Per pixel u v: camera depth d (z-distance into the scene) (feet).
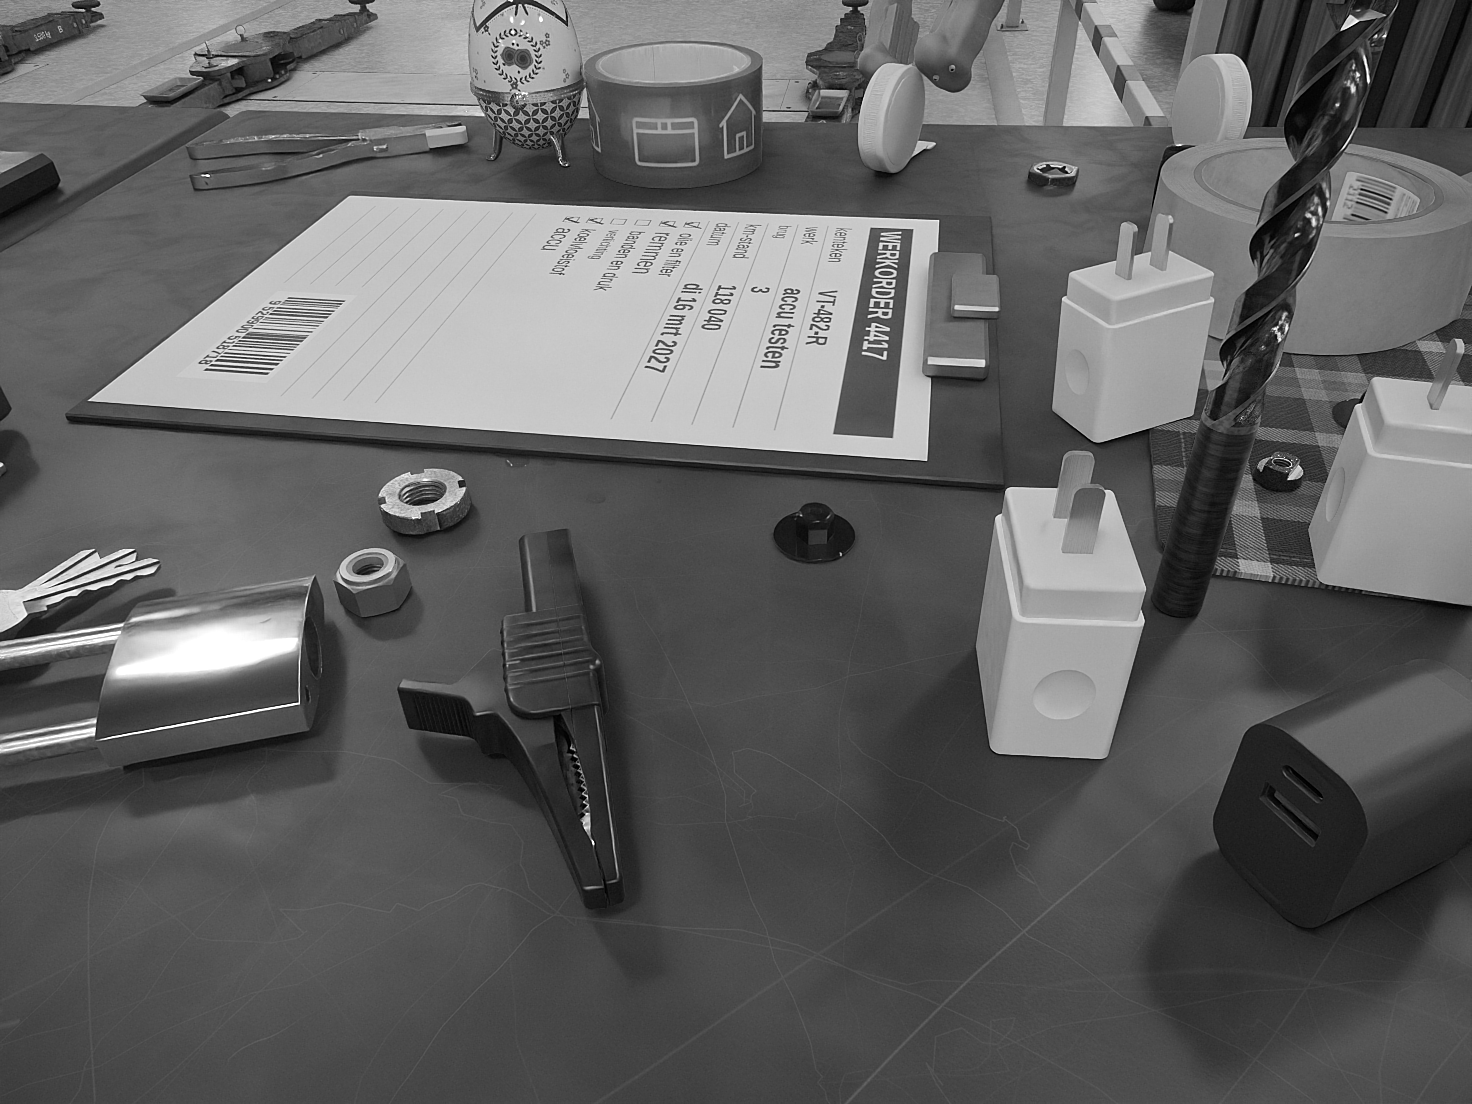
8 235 1.745
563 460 1.178
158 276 1.591
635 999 0.681
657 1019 0.670
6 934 0.729
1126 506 1.090
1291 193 0.730
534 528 1.080
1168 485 1.105
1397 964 0.692
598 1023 0.669
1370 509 0.921
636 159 1.833
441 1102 0.634
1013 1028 0.662
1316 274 1.256
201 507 1.120
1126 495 1.105
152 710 0.822
